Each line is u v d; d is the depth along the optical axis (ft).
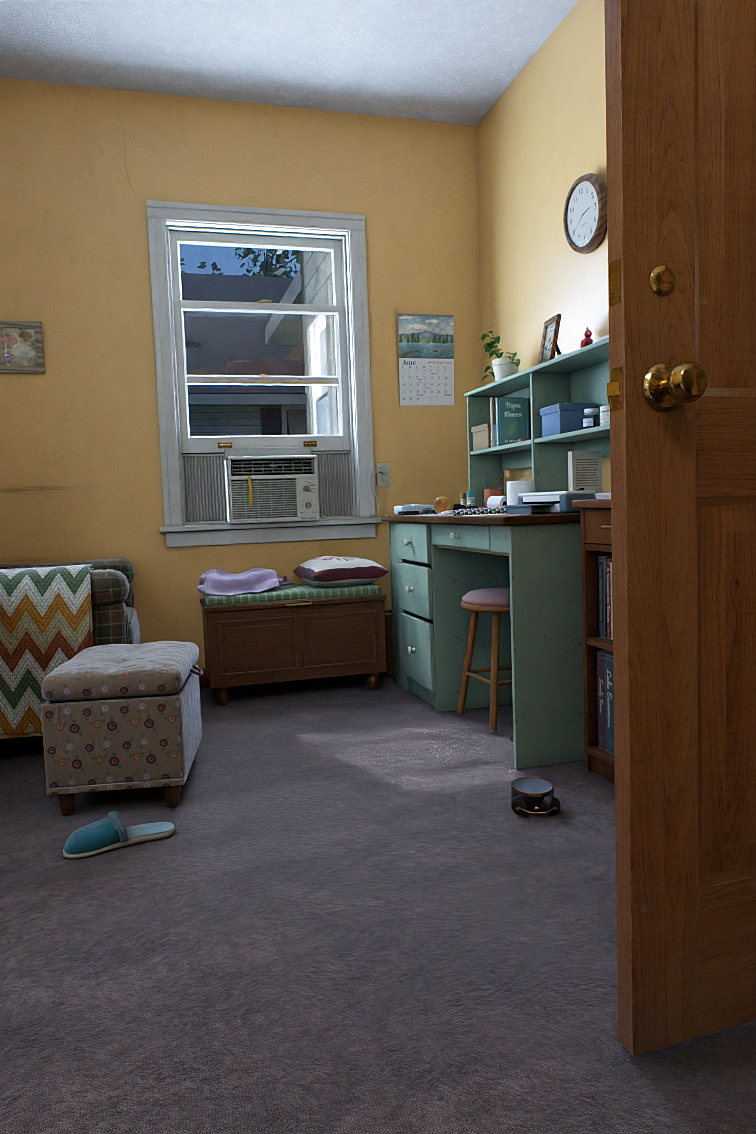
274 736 9.102
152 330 11.281
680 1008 3.695
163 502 11.423
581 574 7.734
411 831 6.323
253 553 11.878
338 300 12.318
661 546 3.501
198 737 8.066
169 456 11.415
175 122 11.185
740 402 3.585
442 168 12.292
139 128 11.061
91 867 5.888
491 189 11.976
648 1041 3.650
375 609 10.992
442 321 12.361
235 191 11.469
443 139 12.266
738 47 3.466
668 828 3.609
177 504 11.491
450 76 10.941
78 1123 3.411
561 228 10.047
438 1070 3.650
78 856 6.029
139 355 11.255
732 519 3.632
